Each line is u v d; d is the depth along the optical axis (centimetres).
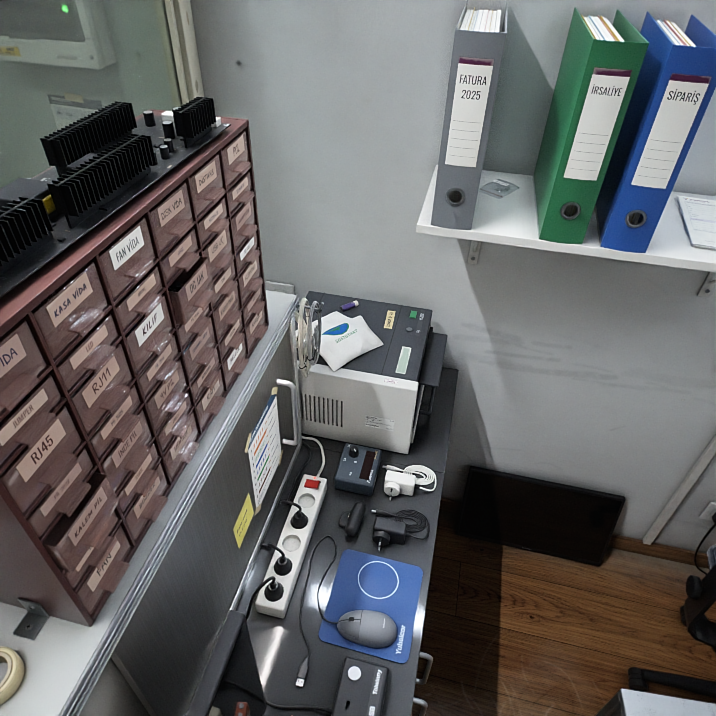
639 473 170.1
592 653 167.9
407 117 118.7
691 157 110.7
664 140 83.1
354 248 142.8
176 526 69.2
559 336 145.2
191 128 63.1
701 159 110.5
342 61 114.6
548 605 178.8
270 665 97.1
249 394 87.6
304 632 101.5
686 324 134.3
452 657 166.1
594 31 88.2
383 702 91.0
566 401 158.7
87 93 132.7
